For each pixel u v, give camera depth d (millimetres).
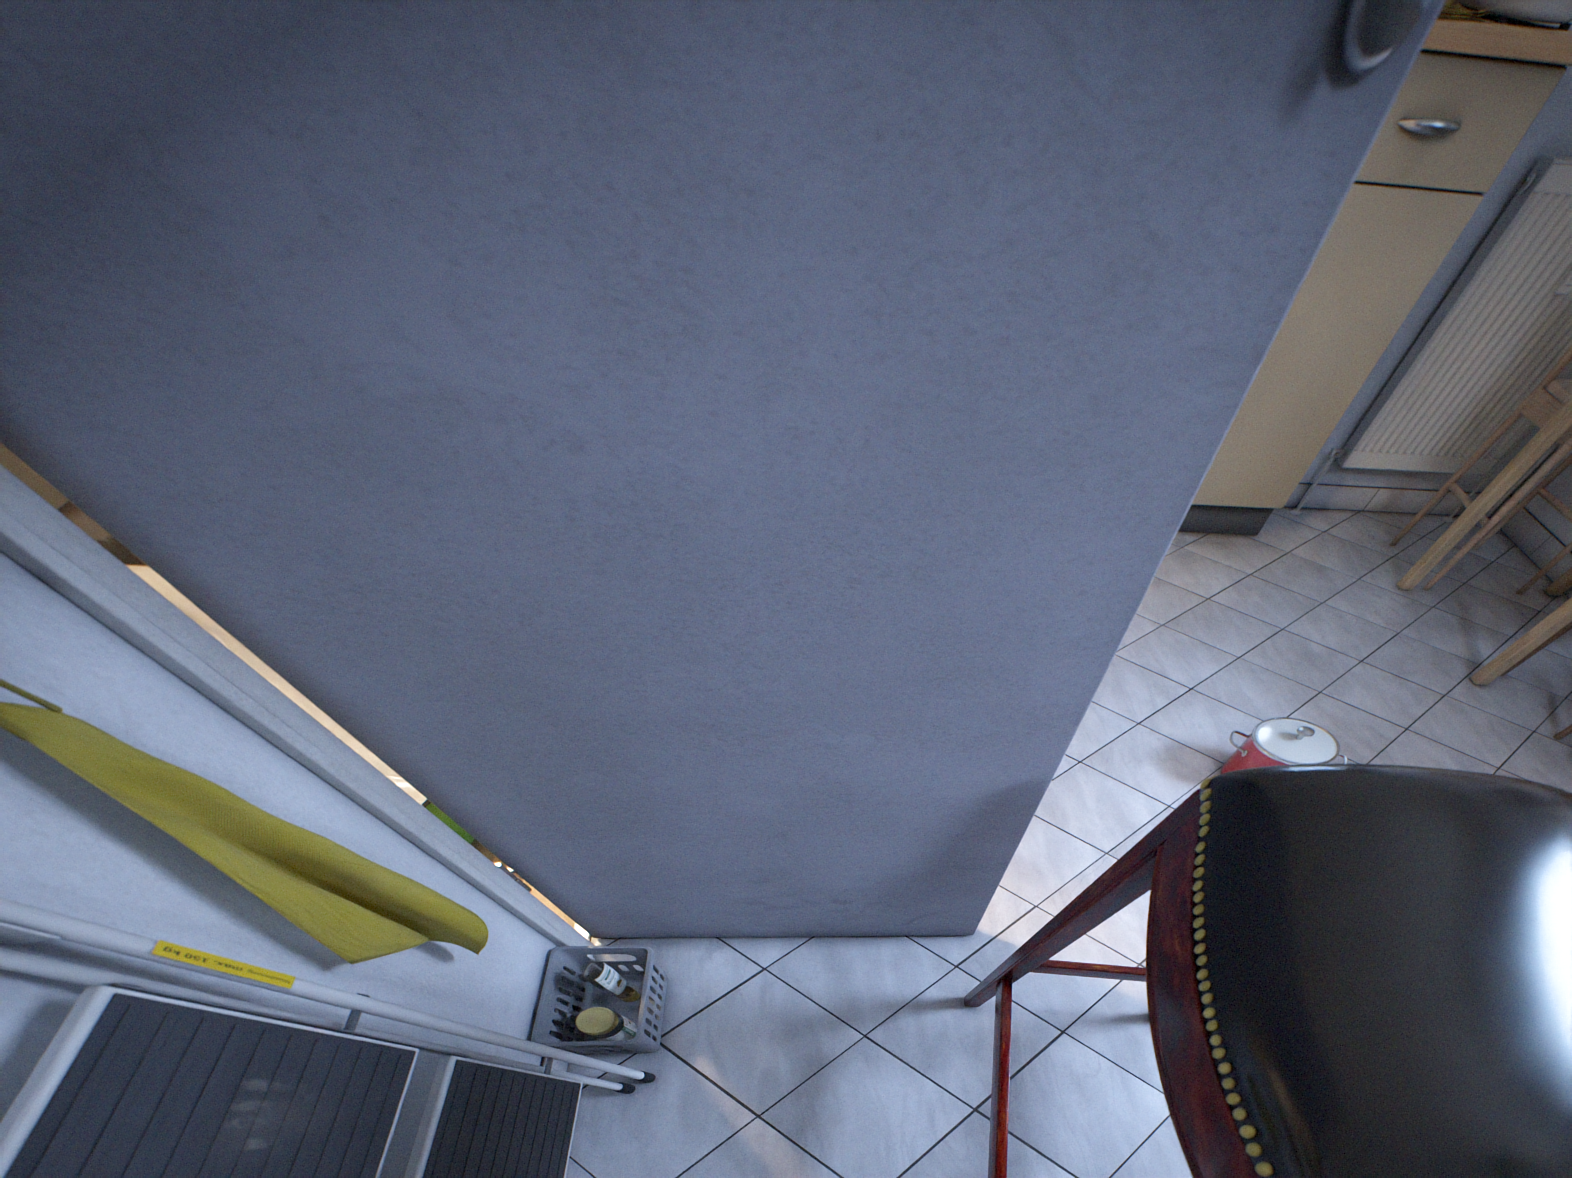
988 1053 1034
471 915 627
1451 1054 287
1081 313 298
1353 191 1210
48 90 227
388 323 293
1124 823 1305
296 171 248
